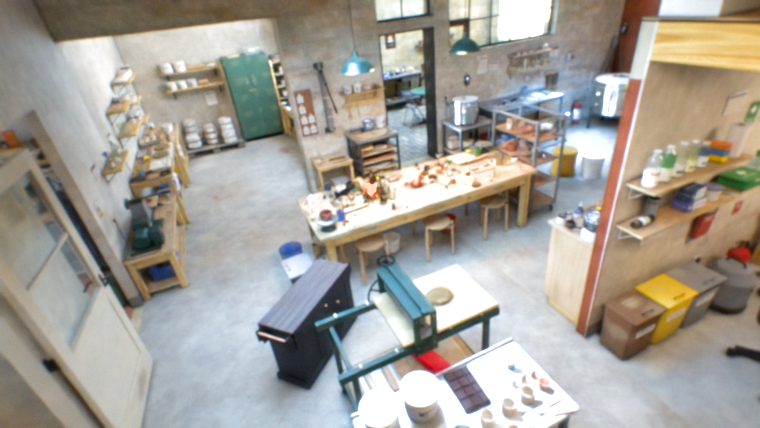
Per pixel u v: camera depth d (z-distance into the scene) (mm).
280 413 3119
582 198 5508
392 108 10416
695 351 3253
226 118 8627
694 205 2932
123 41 7798
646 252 3267
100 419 2684
